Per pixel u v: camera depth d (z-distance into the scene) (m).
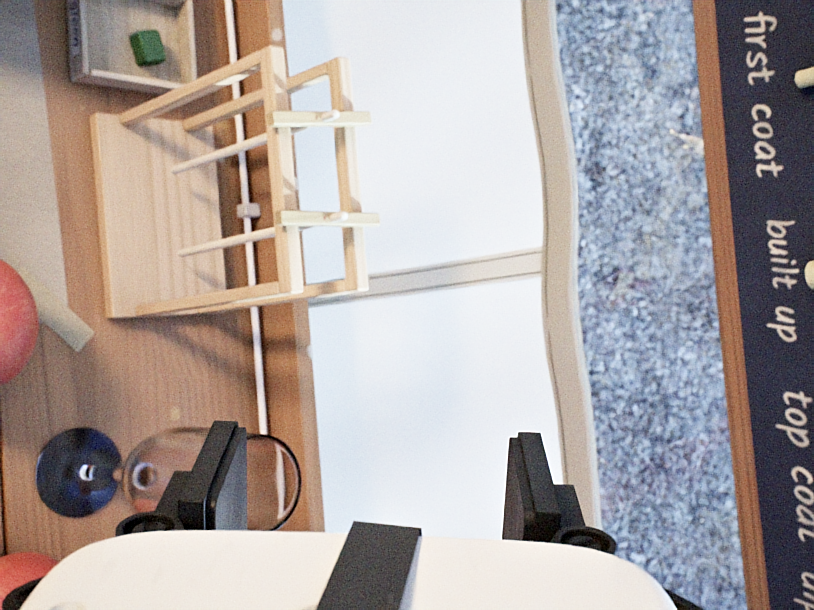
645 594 0.160
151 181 0.735
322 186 0.911
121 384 0.722
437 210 0.801
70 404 0.697
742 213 0.563
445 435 0.803
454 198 0.787
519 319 0.731
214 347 0.773
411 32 0.810
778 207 0.548
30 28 0.699
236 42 0.801
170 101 0.671
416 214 0.818
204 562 0.161
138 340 0.733
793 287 0.544
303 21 0.903
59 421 0.691
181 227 0.748
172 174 0.747
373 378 0.848
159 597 0.153
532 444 0.233
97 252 0.717
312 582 0.157
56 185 0.702
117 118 0.722
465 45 0.770
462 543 0.169
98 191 0.716
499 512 0.760
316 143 0.919
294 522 0.772
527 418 0.738
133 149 0.728
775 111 0.547
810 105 0.533
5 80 0.685
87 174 0.717
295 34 0.918
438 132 0.794
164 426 0.741
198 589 0.155
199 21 0.786
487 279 0.755
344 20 0.855
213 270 0.763
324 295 0.642
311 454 0.764
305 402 0.763
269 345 0.787
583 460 0.700
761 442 0.561
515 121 0.736
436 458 0.817
